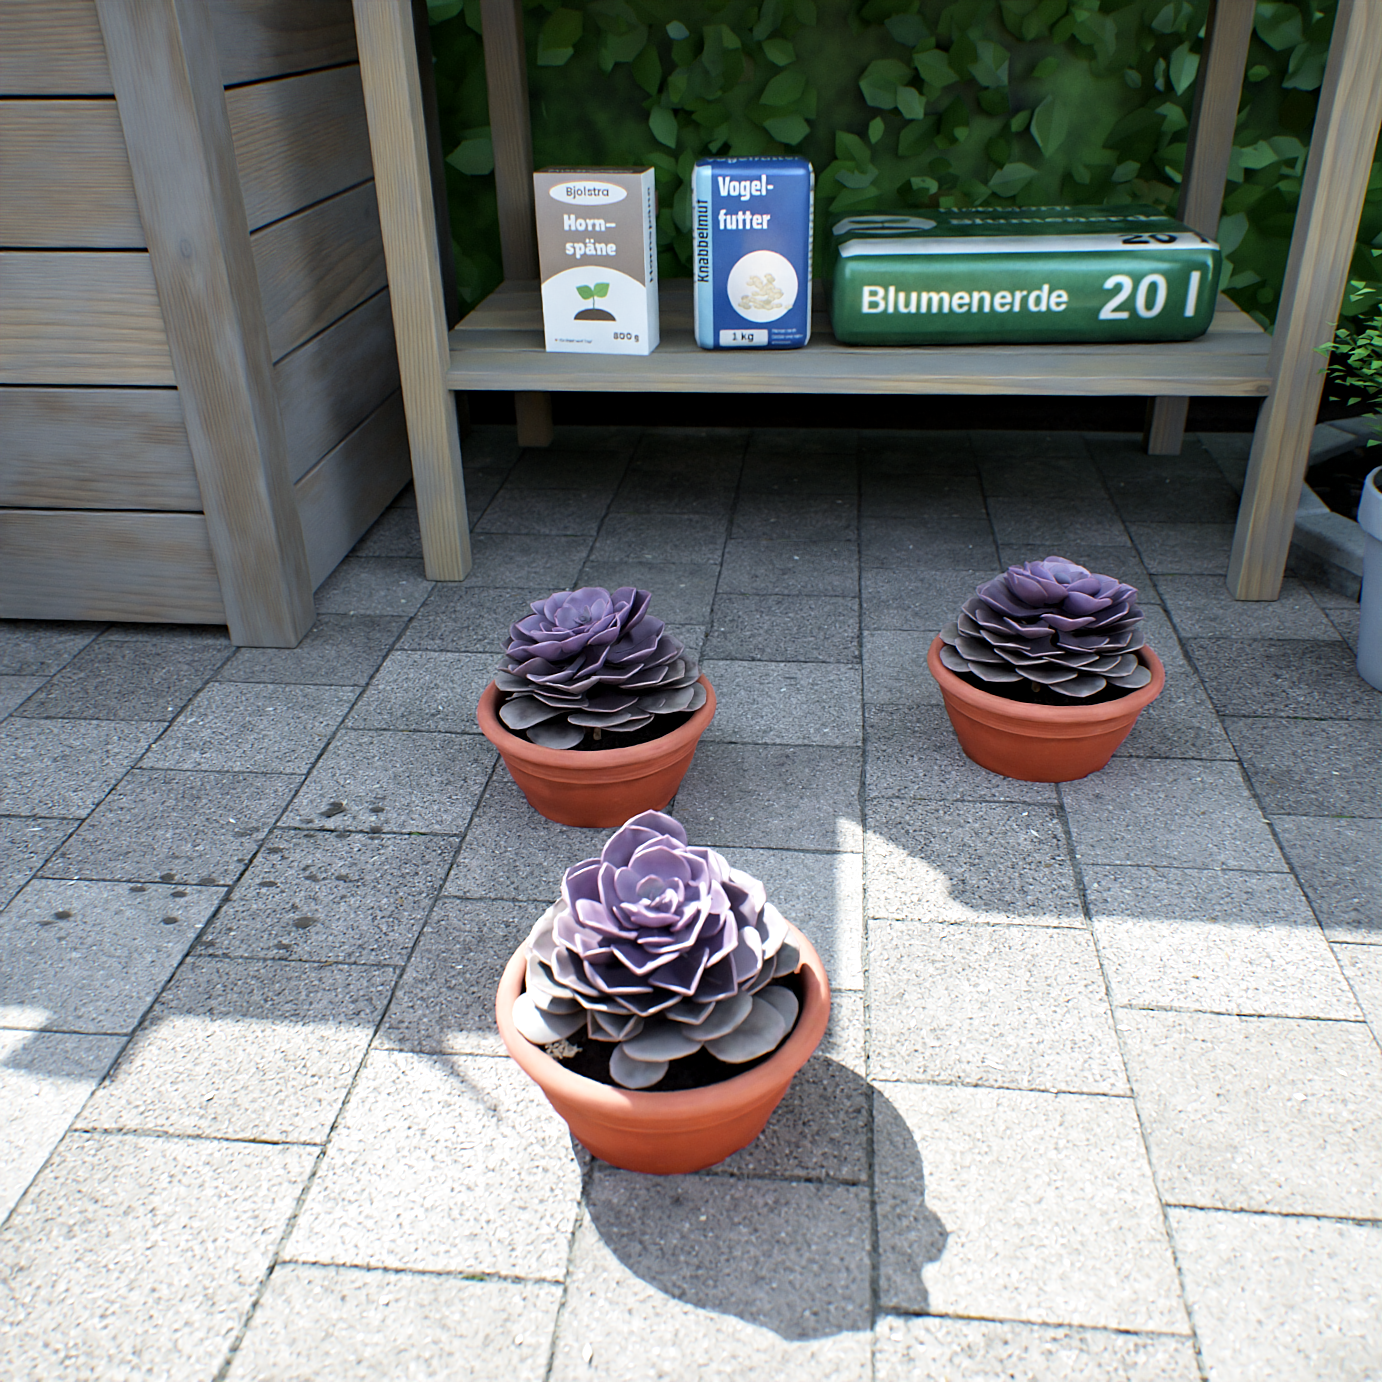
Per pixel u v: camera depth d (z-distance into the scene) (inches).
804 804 43.97
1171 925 38.09
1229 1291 27.73
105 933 38.80
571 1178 30.57
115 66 44.64
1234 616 55.73
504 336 61.94
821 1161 30.86
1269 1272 28.11
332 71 58.17
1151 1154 30.88
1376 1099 32.23
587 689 42.68
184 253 47.39
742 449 76.38
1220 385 53.52
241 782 45.90
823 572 60.69
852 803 43.96
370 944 38.09
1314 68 70.48
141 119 45.36
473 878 40.73
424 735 48.48
